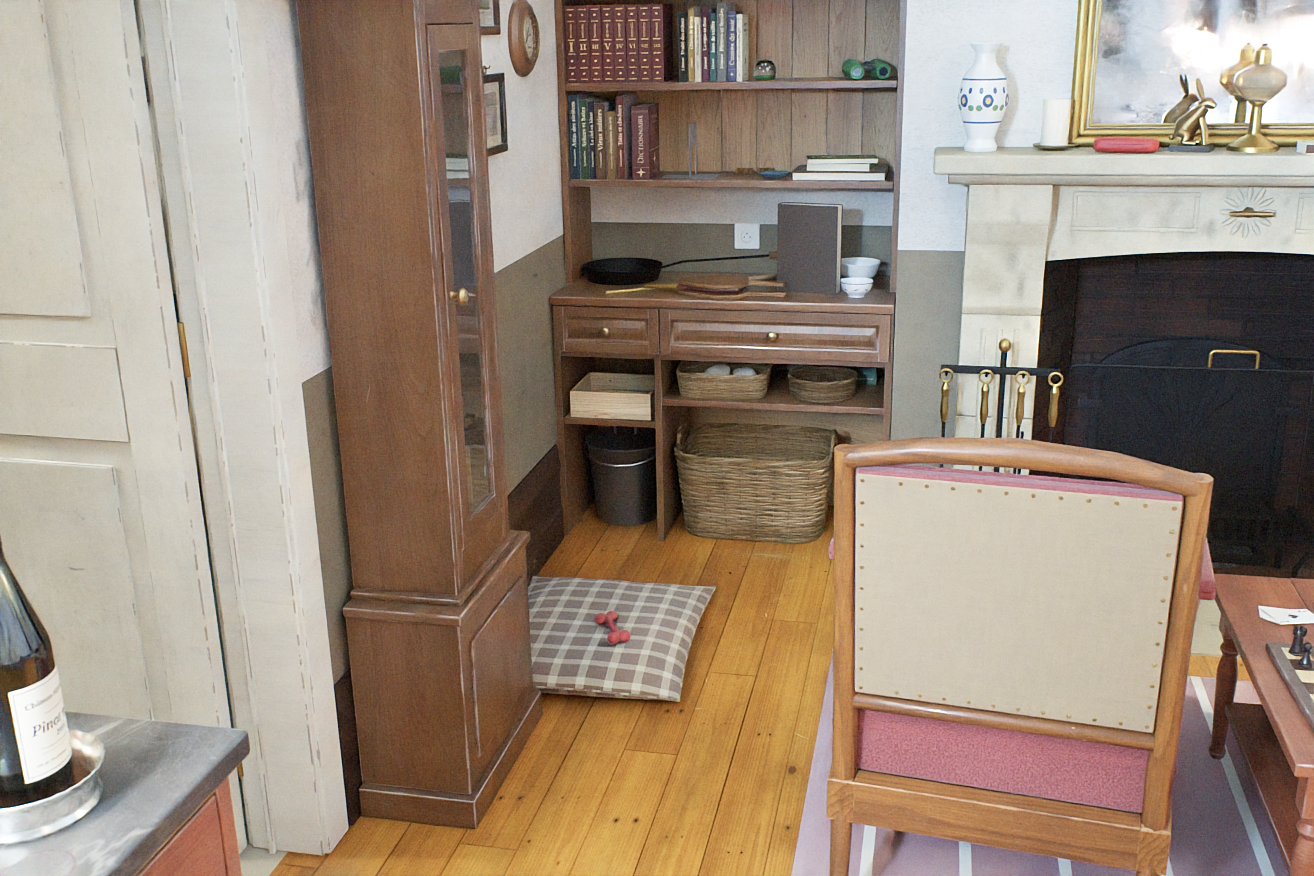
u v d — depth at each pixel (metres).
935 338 3.767
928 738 2.271
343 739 2.672
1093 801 2.208
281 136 2.331
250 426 2.357
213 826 1.309
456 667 2.611
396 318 2.461
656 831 2.685
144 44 2.185
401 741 2.695
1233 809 2.706
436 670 2.623
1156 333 4.052
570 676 3.169
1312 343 3.963
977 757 2.252
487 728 2.761
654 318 3.932
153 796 1.207
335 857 2.622
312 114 2.373
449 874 2.562
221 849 1.327
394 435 2.538
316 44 2.332
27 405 2.406
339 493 2.630
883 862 2.560
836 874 2.324
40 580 2.531
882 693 2.212
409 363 2.484
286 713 2.536
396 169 2.371
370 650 2.643
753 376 3.983
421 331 2.458
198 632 2.466
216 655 2.500
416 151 2.352
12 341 2.383
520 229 3.687
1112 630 2.026
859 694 2.247
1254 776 2.575
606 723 3.102
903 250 3.710
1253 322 3.980
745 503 4.113
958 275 3.698
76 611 2.532
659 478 4.110
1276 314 3.960
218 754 1.275
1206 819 2.675
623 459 4.214
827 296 3.889
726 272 4.289
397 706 2.671
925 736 2.273
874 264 4.022
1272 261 3.915
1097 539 1.968
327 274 2.464
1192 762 2.879
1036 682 2.109
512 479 3.723
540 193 3.856
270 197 2.271
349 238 2.432
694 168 4.202
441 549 2.593
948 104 3.564
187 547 2.413
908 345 3.790
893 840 2.628
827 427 4.371
